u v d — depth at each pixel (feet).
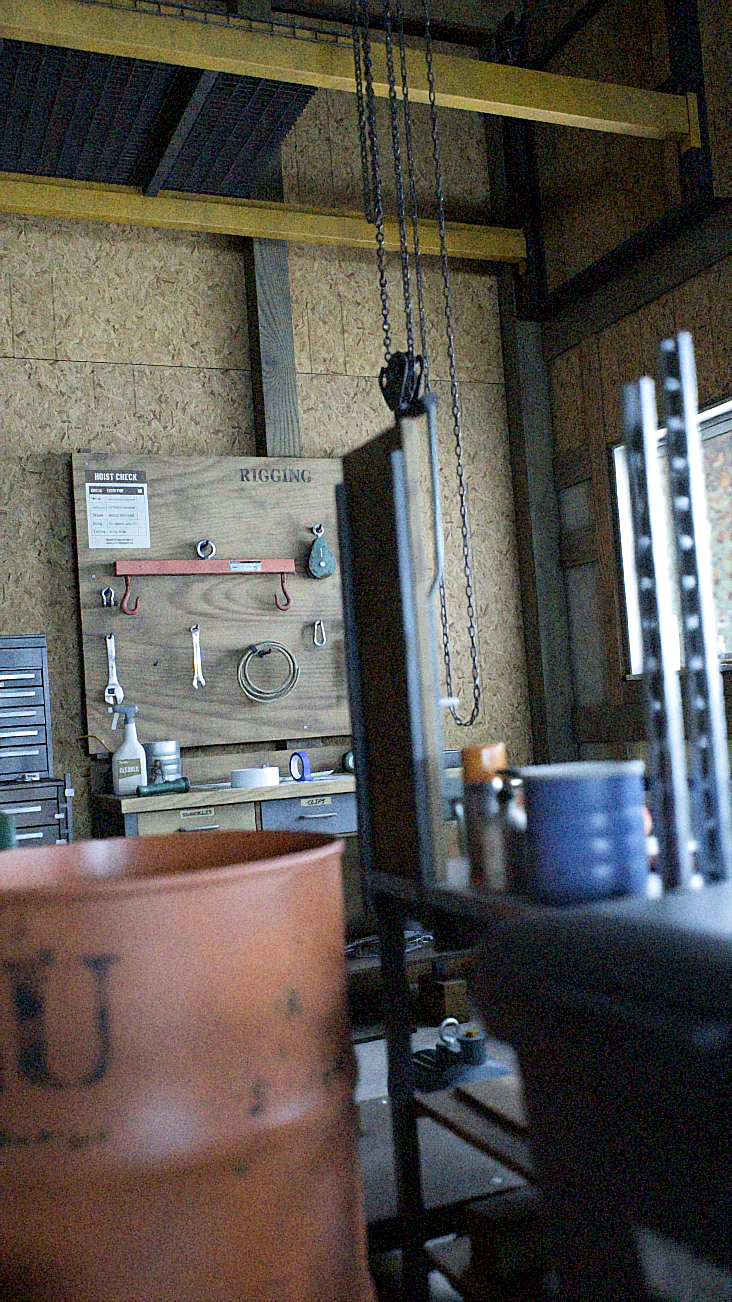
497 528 16.256
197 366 14.757
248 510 14.338
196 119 12.374
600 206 14.965
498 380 16.442
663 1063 2.773
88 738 13.390
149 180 13.392
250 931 4.348
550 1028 3.178
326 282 15.532
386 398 9.580
